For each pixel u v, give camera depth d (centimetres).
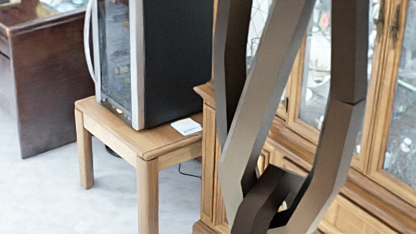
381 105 231.7
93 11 331.4
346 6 5.5
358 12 5.5
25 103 394.4
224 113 6.9
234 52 6.6
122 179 396.0
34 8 390.5
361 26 5.6
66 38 388.7
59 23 381.6
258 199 6.9
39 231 360.4
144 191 335.2
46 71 391.9
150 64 321.8
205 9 323.6
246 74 6.7
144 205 339.6
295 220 6.9
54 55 389.8
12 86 390.4
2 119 450.3
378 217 245.5
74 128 421.5
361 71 5.8
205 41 332.9
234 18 6.4
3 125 444.3
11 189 389.4
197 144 339.8
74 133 423.3
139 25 308.0
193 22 323.5
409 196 235.2
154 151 326.4
